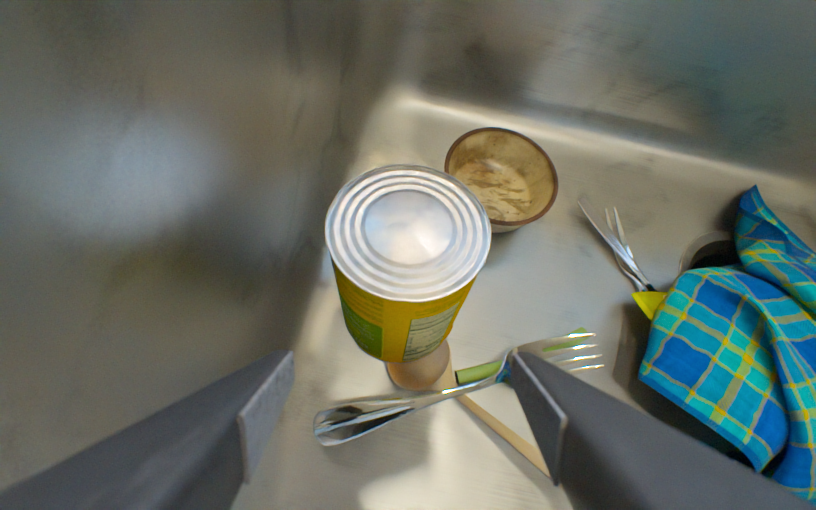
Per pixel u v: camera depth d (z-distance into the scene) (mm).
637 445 65
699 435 251
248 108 148
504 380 237
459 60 300
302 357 240
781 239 281
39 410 85
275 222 197
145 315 114
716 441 251
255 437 81
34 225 76
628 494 56
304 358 240
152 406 126
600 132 329
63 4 73
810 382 209
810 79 261
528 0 252
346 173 291
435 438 233
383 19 267
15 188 71
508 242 292
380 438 230
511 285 278
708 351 224
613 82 291
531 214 276
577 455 70
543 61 287
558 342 253
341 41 243
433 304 158
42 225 78
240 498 204
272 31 154
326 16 209
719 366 220
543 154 282
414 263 161
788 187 334
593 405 78
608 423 71
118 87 88
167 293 122
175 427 69
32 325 80
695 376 221
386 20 270
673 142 325
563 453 76
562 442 77
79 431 98
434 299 153
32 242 76
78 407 96
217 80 125
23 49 68
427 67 311
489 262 284
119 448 63
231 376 91
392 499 218
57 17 72
